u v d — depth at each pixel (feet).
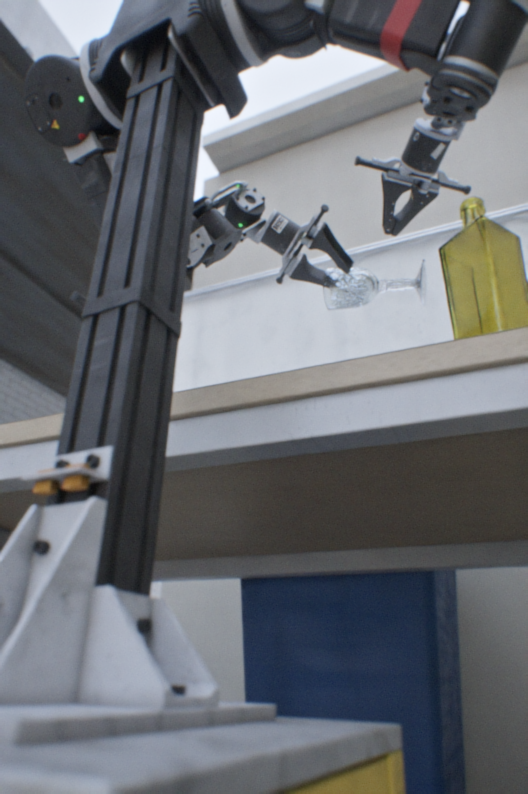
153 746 0.770
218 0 1.914
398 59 1.792
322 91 10.875
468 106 1.888
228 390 2.131
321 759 0.899
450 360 1.818
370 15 1.764
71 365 15.794
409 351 1.891
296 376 2.033
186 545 4.353
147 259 1.582
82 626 1.141
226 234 2.751
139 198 1.711
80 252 11.539
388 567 4.164
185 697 1.071
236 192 2.918
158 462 1.468
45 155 9.396
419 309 5.249
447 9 1.664
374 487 2.925
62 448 1.409
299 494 3.073
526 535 3.763
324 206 2.790
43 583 1.083
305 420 1.981
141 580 1.336
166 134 1.803
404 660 4.472
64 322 13.864
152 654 1.265
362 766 1.082
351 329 5.432
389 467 2.647
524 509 3.212
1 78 8.195
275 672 4.825
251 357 5.793
